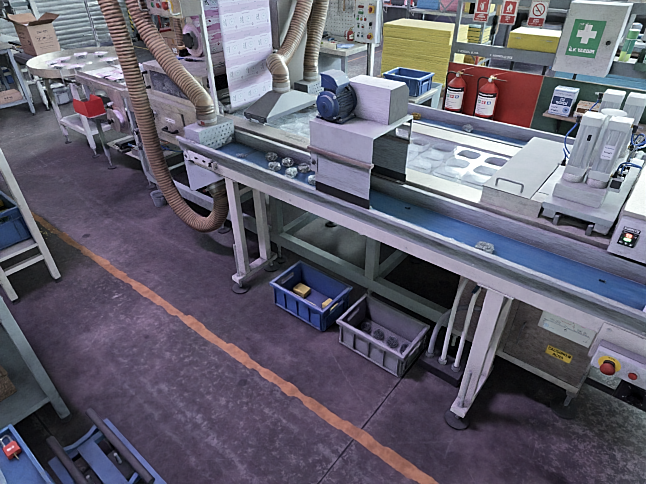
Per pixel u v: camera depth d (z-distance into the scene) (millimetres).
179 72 2355
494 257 1487
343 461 1832
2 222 2574
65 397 2111
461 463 1817
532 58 3496
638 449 1853
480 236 1704
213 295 2691
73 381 2186
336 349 2326
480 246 1592
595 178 1572
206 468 1818
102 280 2827
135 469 1572
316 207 1970
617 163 1747
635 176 1769
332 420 1987
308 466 1818
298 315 2513
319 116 1746
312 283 2690
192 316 2546
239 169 2214
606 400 2048
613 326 1338
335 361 2261
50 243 3181
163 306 2619
